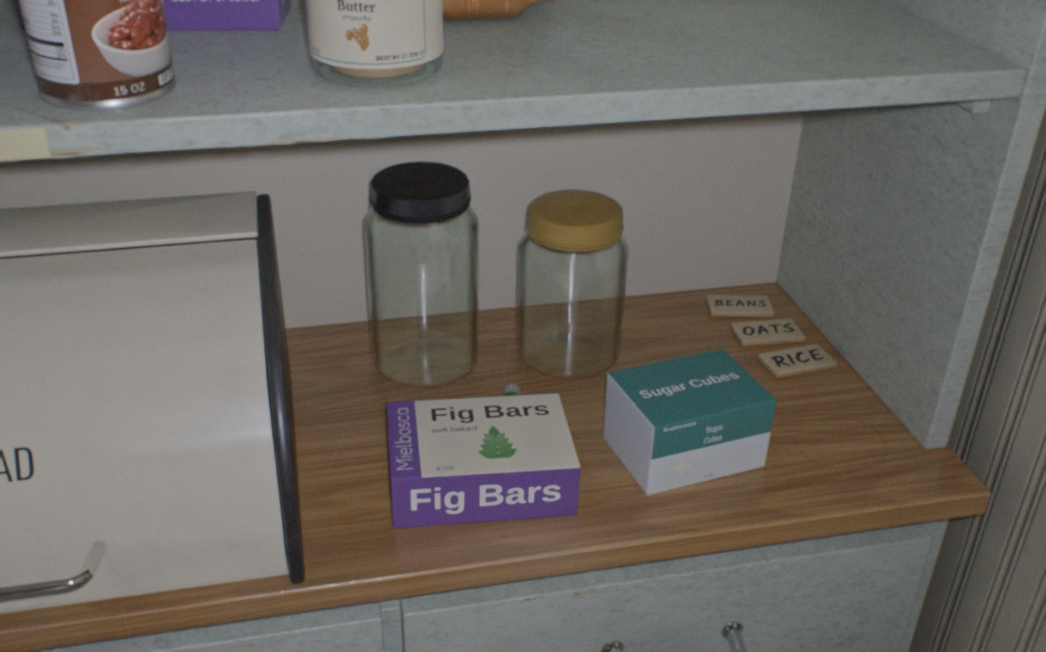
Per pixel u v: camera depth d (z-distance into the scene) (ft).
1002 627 2.713
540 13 2.493
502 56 2.200
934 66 2.187
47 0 1.789
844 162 2.943
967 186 2.417
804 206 3.199
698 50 2.258
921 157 2.581
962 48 2.301
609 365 2.964
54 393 2.112
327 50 1.992
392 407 2.562
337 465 2.606
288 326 3.153
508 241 3.160
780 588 2.627
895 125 2.678
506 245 3.166
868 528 2.528
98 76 1.858
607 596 2.510
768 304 3.281
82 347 2.154
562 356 3.045
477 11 2.369
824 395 2.897
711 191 3.218
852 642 2.802
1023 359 2.530
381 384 2.910
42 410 2.098
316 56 2.026
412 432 2.479
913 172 2.621
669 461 2.492
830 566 2.624
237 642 2.336
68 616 2.174
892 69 2.165
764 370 2.999
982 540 2.760
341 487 2.535
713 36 2.351
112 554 2.141
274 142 1.925
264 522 2.190
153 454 2.124
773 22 2.457
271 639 2.353
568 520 2.447
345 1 1.923
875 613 2.759
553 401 2.596
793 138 3.183
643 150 3.098
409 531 2.407
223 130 1.893
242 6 2.303
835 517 2.484
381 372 2.960
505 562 2.335
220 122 1.885
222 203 2.544
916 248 2.641
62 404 2.107
